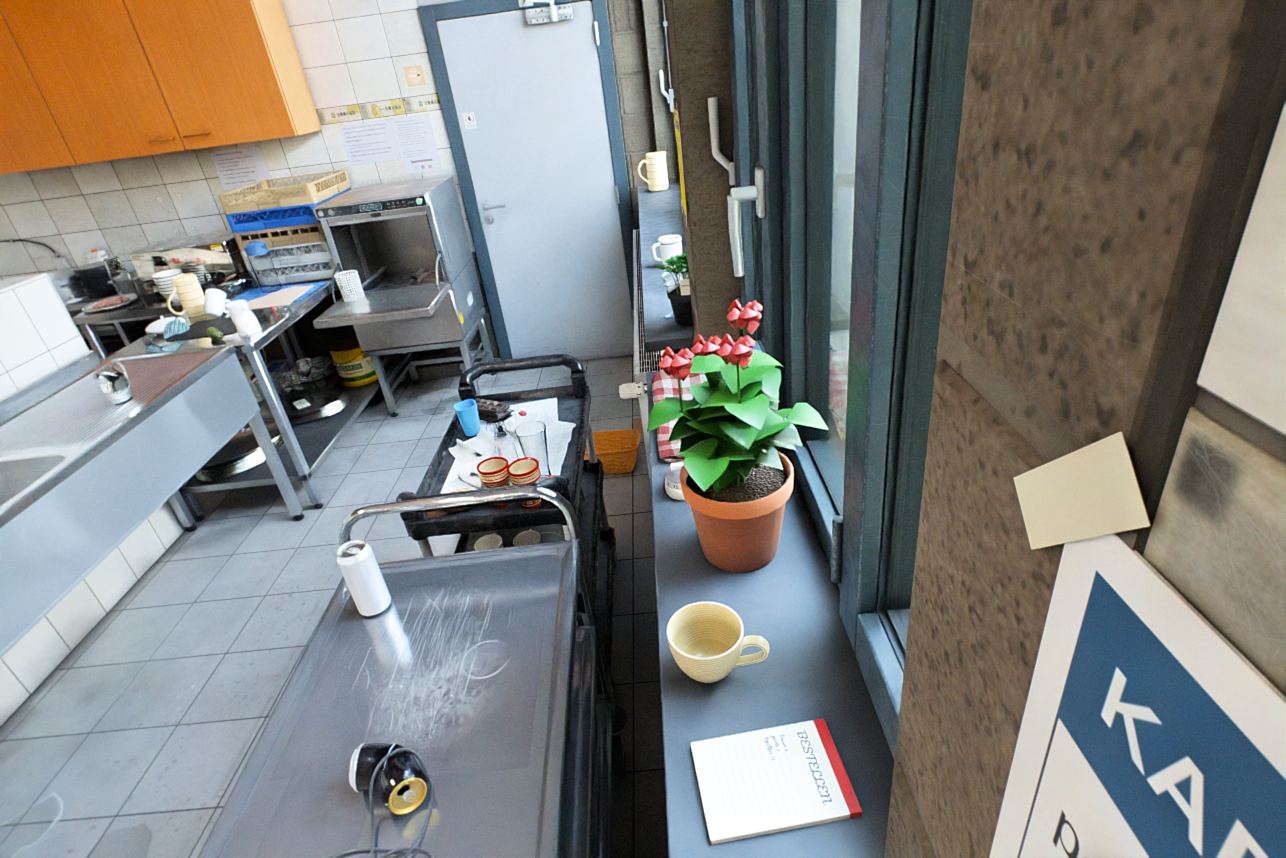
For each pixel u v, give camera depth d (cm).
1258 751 9.9
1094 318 13.0
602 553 244.4
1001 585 18.2
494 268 417.5
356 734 113.5
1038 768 16.6
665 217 308.9
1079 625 14.2
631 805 179.1
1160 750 12.1
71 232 404.0
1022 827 17.8
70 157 353.2
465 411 202.1
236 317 289.9
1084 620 14.0
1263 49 8.7
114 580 280.4
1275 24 8.5
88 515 204.0
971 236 17.5
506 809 98.9
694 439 90.8
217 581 285.3
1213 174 9.7
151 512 228.2
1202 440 10.6
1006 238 15.8
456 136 379.9
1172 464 11.3
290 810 102.7
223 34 327.3
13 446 214.8
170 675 240.5
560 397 224.5
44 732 224.4
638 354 226.2
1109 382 12.7
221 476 319.0
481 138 381.3
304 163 387.0
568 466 185.4
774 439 85.6
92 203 396.1
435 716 114.8
